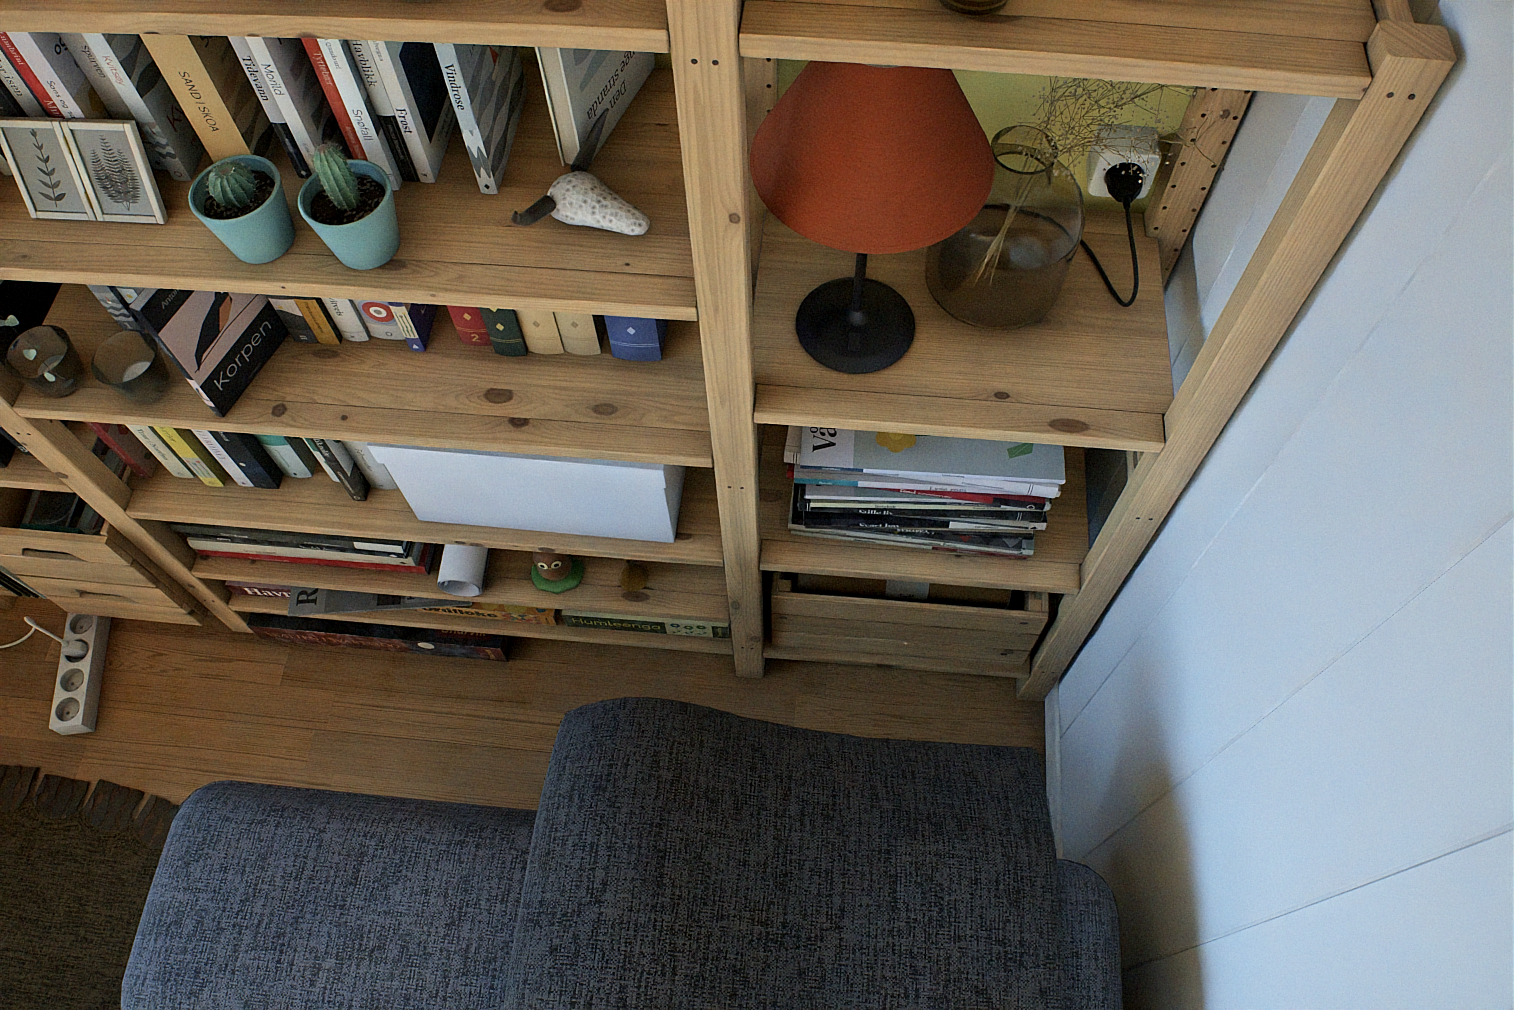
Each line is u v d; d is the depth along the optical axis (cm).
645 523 138.3
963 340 114.0
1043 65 70.4
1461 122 67.5
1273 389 95.5
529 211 96.8
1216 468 108.5
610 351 125.4
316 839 110.0
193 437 138.7
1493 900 58.4
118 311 123.9
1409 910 66.8
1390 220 76.2
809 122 86.4
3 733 175.7
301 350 126.0
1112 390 111.0
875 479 127.6
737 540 135.6
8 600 184.8
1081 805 151.2
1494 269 63.1
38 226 101.7
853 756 109.5
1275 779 88.7
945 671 169.1
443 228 100.8
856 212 87.8
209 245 100.2
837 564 141.0
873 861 100.1
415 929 105.6
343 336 126.2
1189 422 104.4
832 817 102.8
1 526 157.3
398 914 106.2
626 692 178.7
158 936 105.9
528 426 120.8
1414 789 67.6
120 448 140.7
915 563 140.9
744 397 107.7
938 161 86.7
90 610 174.0
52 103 94.9
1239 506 101.8
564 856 98.3
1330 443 83.6
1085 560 138.2
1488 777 60.0
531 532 143.4
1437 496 67.8
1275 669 90.6
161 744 174.8
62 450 132.1
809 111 86.2
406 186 103.3
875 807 104.0
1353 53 69.7
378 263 98.1
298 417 121.7
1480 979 58.8
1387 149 73.3
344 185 91.6
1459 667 63.9
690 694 178.4
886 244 89.1
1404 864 68.0
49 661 181.5
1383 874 70.6
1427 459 69.3
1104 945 106.0
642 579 160.0
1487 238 64.0
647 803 100.0
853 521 135.3
